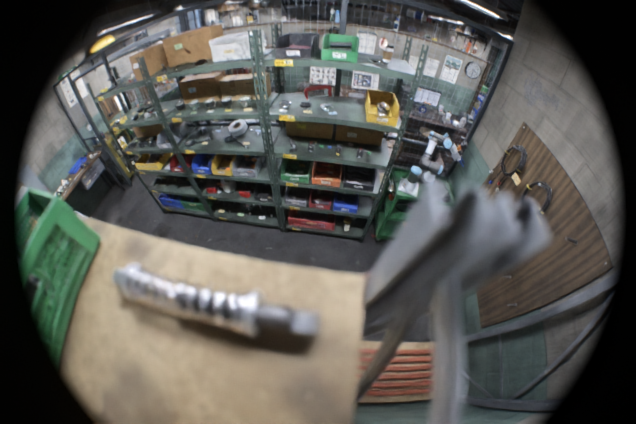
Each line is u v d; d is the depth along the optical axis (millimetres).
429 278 201
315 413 183
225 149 1527
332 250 2295
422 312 324
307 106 1262
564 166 590
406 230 173
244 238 2336
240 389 195
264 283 282
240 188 2040
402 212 2032
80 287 230
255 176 1749
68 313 183
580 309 401
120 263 274
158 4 2207
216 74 1271
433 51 2339
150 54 953
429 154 1375
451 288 185
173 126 1686
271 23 2336
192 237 2302
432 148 1367
